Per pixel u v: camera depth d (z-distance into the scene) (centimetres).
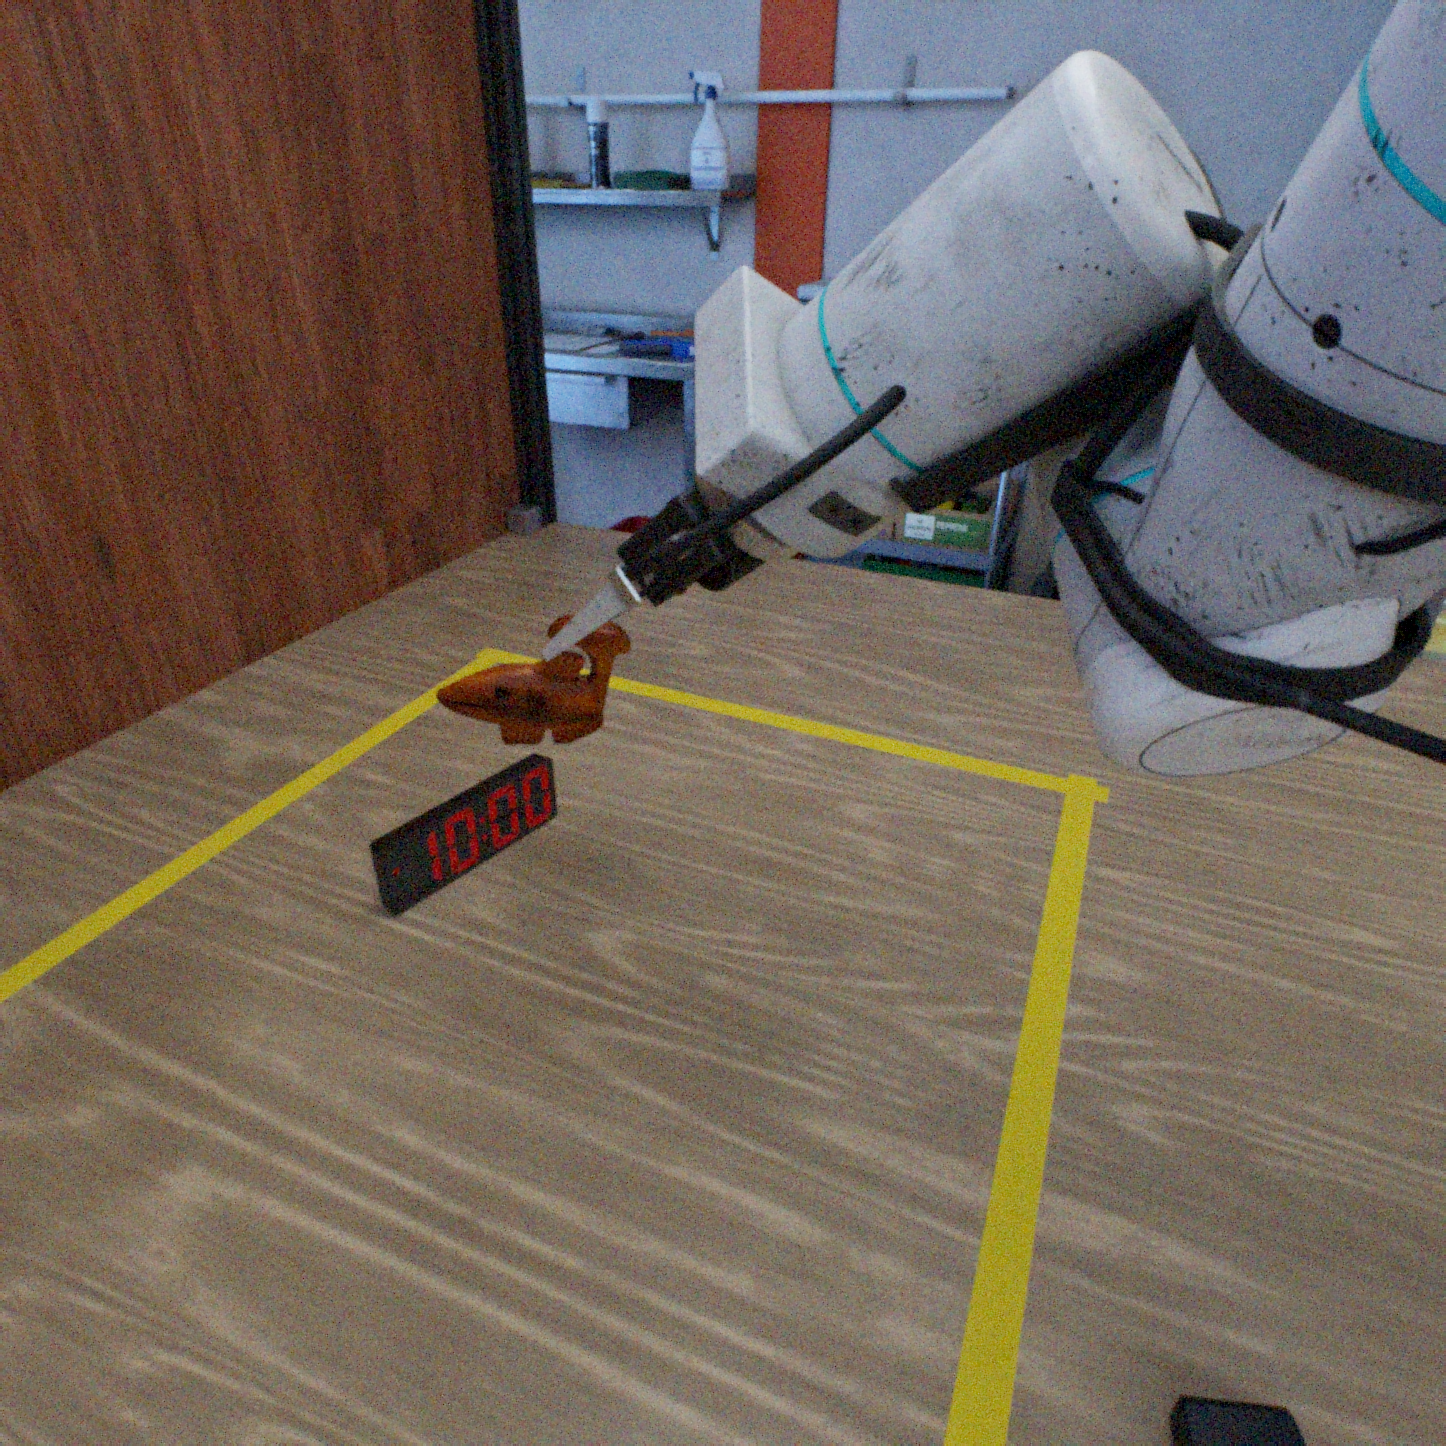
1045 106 30.1
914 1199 50.2
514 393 135.8
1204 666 30.5
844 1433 40.8
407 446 119.2
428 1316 44.8
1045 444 36.5
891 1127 54.0
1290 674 29.9
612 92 267.9
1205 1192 50.8
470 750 88.8
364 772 85.4
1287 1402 42.1
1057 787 84.5
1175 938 67.8
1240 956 66.3
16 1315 44.6
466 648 107.9
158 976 63.5
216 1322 44.5
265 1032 59.5
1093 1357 43.6
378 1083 56.2
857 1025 60.5
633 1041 59.2
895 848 76.6
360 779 84.4
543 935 67.3
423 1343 43.8
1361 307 21.3
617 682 101.0
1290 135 214.8
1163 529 30.1
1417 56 18.8
